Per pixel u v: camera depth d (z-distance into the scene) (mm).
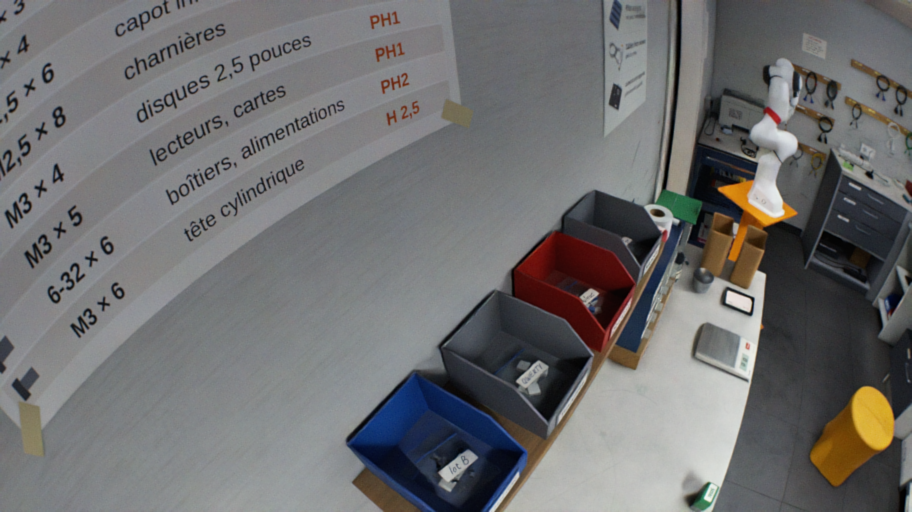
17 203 69
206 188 167
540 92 411
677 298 1021
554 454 737
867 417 926
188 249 169
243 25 144
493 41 315
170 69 122
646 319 762
